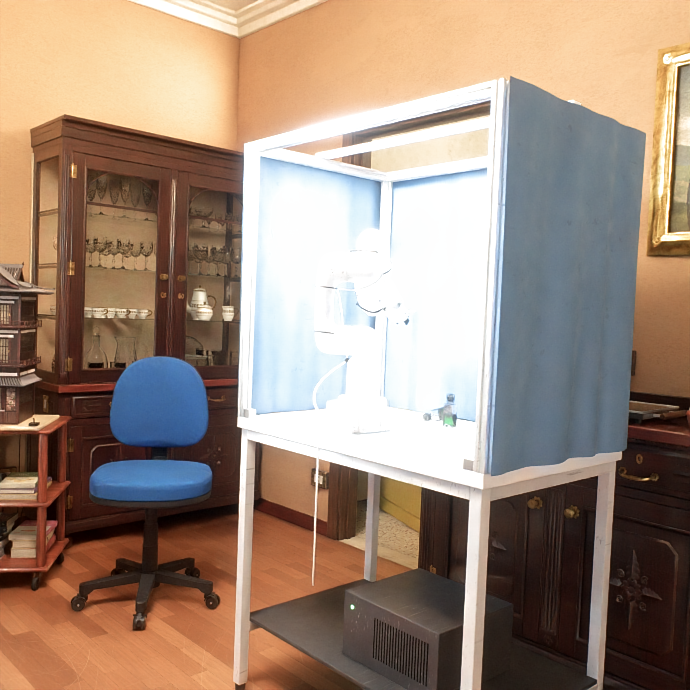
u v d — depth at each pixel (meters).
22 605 2.845
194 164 3.855
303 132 2.009
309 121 3.974
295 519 4.055
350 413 1.917
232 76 4.440
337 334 1.973
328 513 3.846
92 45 3.846
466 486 1.603
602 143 1.765
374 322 2.658
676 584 2.055
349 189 2.523
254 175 2.213
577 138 1.686
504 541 2.474
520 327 1.583
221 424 4.042
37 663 2.396
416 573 2.212
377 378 2.620
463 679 1.610
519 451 1.625
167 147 3.734
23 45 3.612
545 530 2.355
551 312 1.672
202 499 2.830
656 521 2.089
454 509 2.640
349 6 3.736
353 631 2.028
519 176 1.536
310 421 2.205
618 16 2.673
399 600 1.998
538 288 1.638
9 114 3.588
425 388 2.507
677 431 2.039
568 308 1.695
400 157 5.478
